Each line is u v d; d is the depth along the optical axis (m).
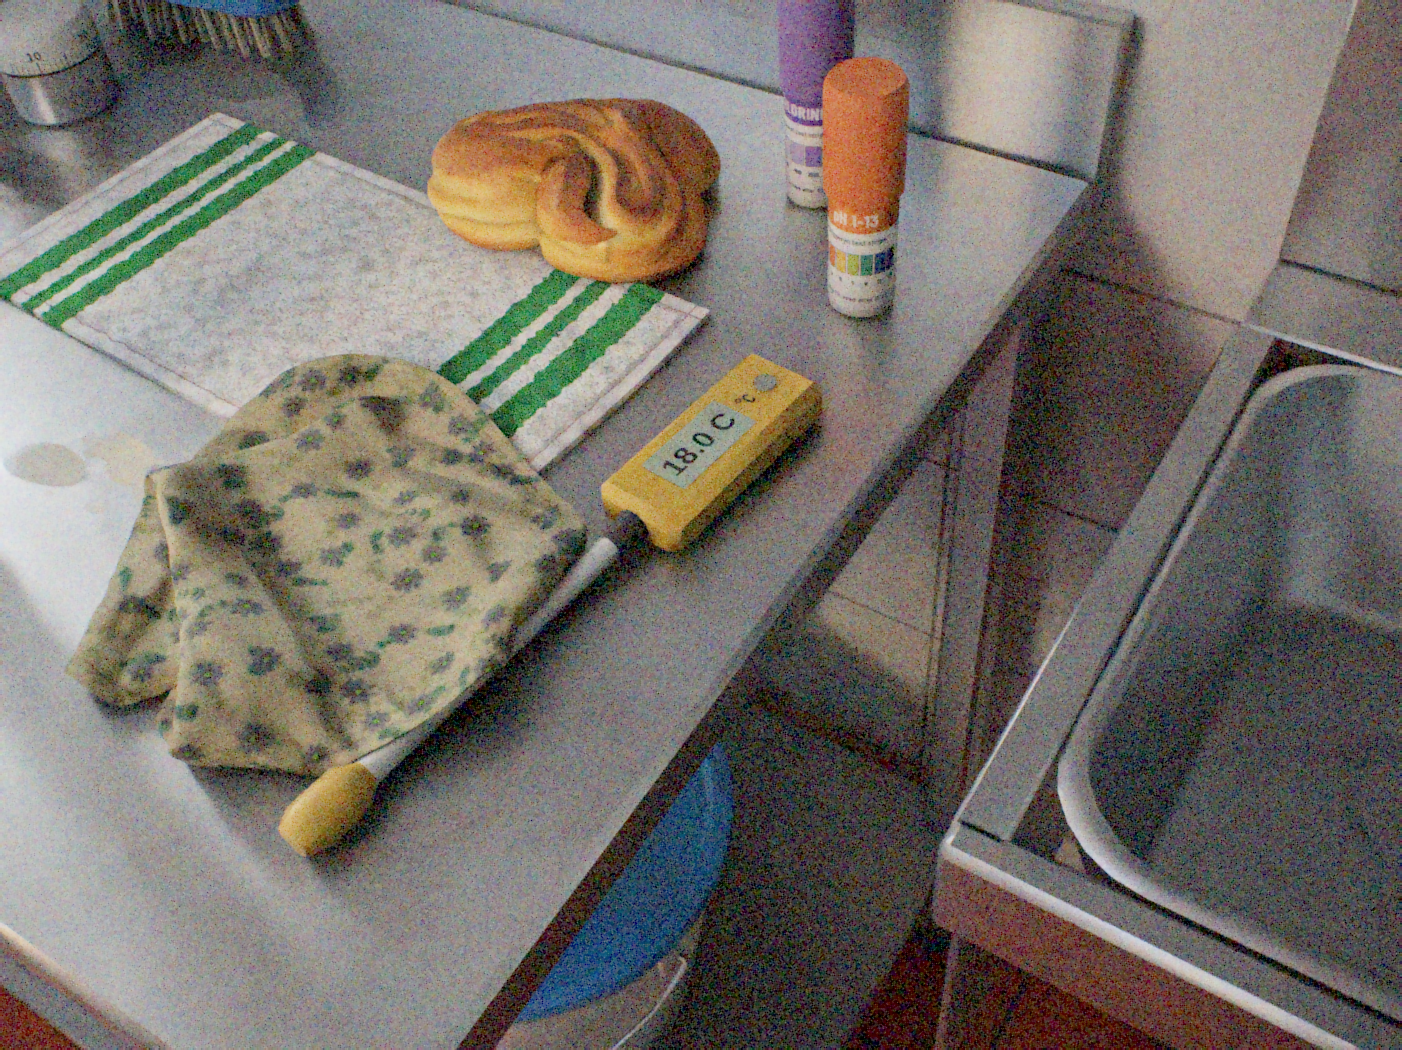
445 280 0.712
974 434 0.863
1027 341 0.795
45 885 0.492
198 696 0.504
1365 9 0.623
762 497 0.603
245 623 0.534
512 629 0.526
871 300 0.673
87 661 0.539
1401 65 0.630
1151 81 0.718
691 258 0.708
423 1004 0.455
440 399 0.642
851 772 1.262
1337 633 0.719
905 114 0.607
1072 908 0.488
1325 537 0.713
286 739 0.506
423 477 0.612
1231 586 0.665
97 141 0.830
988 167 0.765
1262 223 0.738
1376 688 0.695
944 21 0.738
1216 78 0.698
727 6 0.808
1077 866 1.258
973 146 0.780
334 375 0.643
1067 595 1.020
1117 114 0.735
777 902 1.179
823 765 1.269
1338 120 0.662
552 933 0.482
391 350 0.677
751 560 0.579
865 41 0.773
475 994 0.456
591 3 0.863
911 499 1.044
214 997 0.460
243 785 0.516
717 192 0.761
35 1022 1.374
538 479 0.607
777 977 1.134
